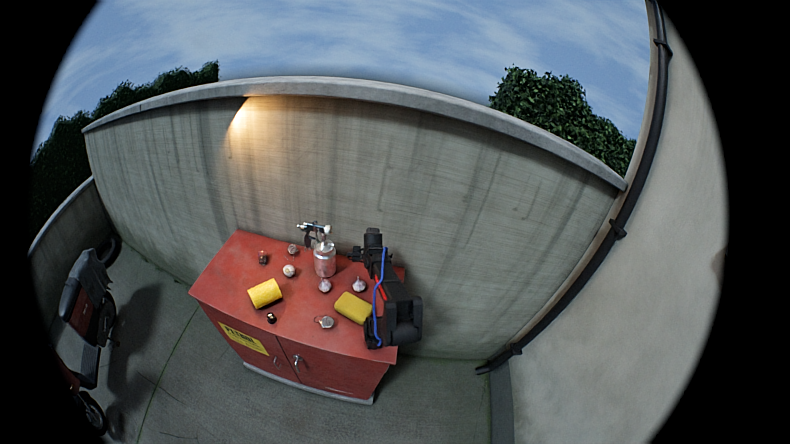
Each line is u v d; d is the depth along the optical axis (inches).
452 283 45.54
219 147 35.23
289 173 36.62
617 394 12.86
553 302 43.84
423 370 63.27
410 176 34.23
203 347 53.30
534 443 25.02
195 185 41.08
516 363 49.71
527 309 48.52
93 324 22.97
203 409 36.21
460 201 35.23
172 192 43.64
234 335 36.78
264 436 37.07
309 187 37.62
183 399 35.31
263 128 32.59
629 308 19.42
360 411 50.20
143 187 45.07
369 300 37.32
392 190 35.93
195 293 30.41
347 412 49.40
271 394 48.93
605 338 22.98
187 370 44.13
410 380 60.13
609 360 19.39
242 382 49.04
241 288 34.16
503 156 30.05
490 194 33.72
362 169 34.67
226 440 31.21
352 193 37.18
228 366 51.62
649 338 11.83
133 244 69.98
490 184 32.82
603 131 98.79
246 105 30.51
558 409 25.57
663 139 13.06
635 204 21.58
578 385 24.14
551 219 34.04
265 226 44.06
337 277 40.29
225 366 51.22
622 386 12.80
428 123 29.48
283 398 48.96
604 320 25.10
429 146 31.27
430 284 46.43
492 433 42.18
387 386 57.91
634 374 11.50
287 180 37.42
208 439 28.60
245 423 38.43
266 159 35.65
